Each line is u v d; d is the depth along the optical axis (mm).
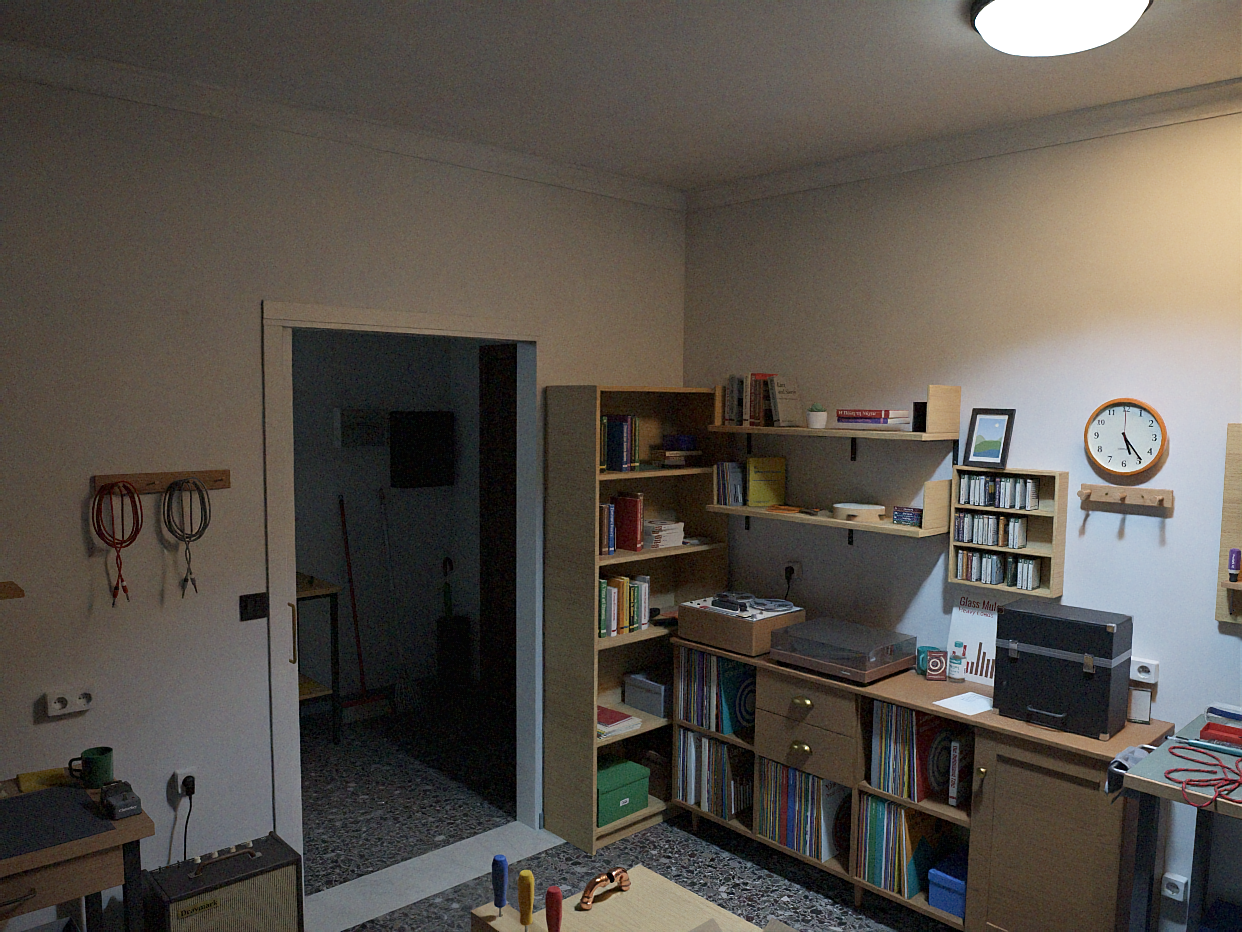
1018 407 3220
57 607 2667
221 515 2975
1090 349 3032
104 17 2287
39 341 2591
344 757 4730
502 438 5474
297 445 5217
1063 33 2105
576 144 3464
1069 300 3073
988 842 2902
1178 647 2876
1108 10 2012
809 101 2926
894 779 3182
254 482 3041
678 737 3946
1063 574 3127
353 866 3623
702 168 3806
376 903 3353
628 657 4240
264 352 3023
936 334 3434
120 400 2747
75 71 2571
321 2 2210
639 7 2232
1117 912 2634
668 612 4248
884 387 3606
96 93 2631
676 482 4374
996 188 3236
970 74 2651
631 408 4147
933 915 3075
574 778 3801
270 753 3138
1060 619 2796
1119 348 2965
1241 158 2683
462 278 3531
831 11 2237
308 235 3108
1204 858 2749
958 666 3270
